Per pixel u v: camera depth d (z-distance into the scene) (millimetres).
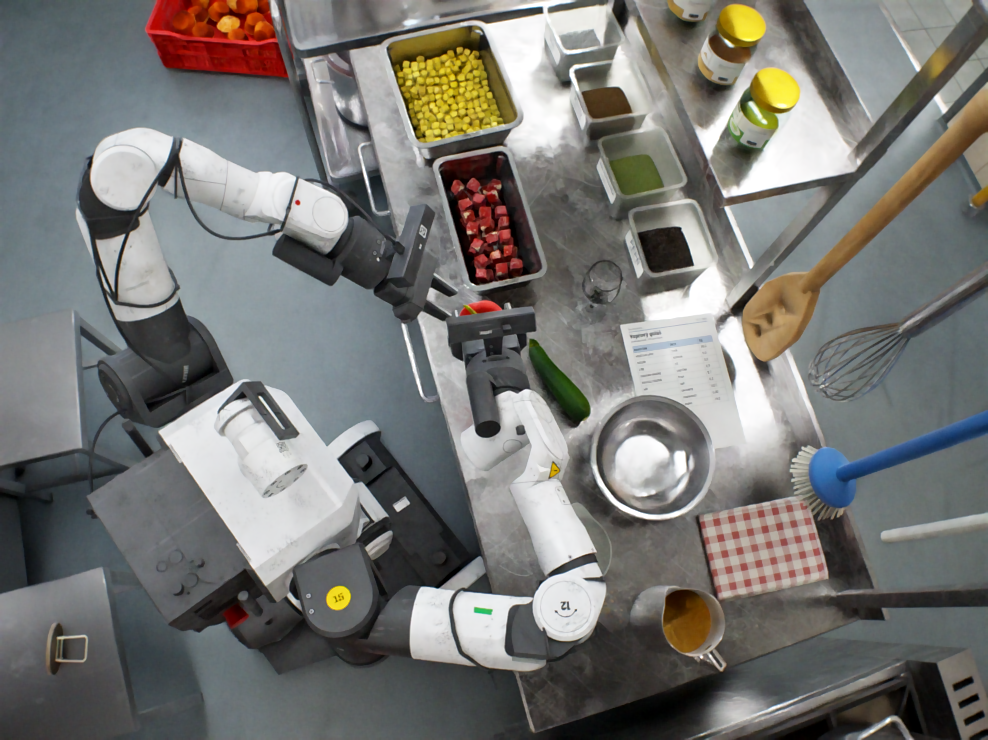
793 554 1397
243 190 917
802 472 1306
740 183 1023
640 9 1115
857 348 2502
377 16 1803
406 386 2380
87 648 1608
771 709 1328
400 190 1614
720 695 1562
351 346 2413
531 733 1756
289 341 2408
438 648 854
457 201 1595
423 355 2415
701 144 1041
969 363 2509
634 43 1752
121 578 1766
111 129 2631
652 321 1546
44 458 1757
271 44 2554
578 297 1556
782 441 1481
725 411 1493
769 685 1506
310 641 1969
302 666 1947
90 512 903
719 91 1072
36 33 2765
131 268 884
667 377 1510
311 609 859
